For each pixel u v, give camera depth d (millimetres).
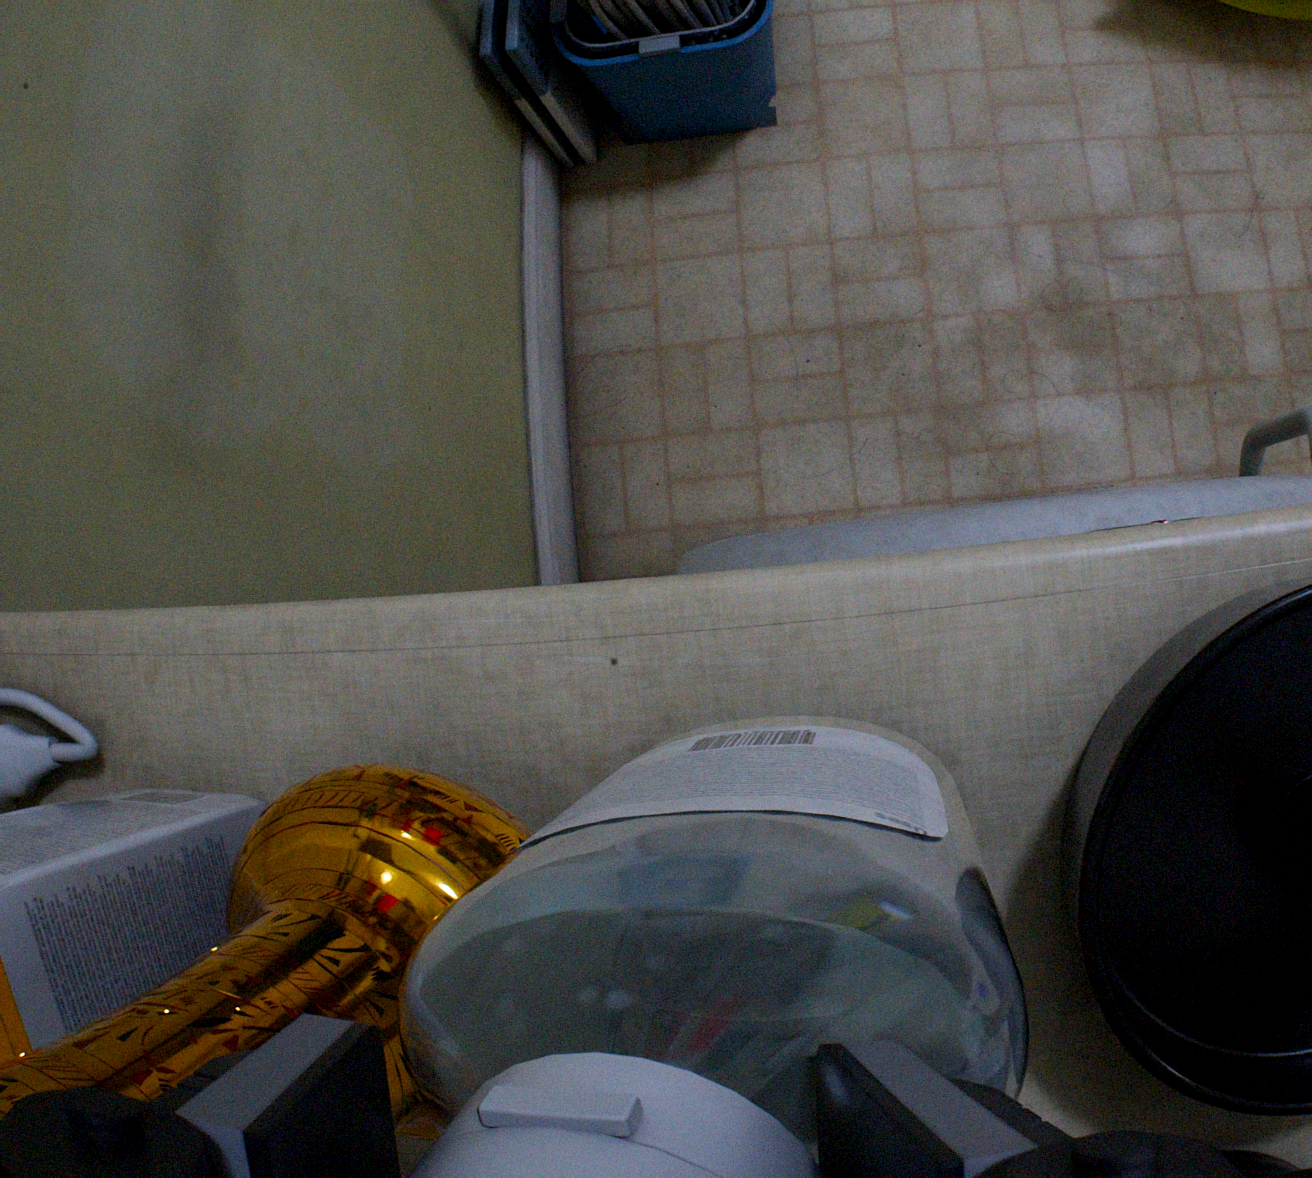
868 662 223
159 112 413
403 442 728
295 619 220
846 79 1206
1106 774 193
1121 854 211
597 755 219
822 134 1197
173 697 216
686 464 1147
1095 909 186
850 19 1217
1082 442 1159
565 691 220
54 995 113
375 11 684
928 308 1174
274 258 545
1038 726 222
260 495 514
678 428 1152
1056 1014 213
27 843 136
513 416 997
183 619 220
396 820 167
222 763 215
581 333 1162
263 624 220
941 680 223
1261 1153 203
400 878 158
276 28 533
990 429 1159
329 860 157
